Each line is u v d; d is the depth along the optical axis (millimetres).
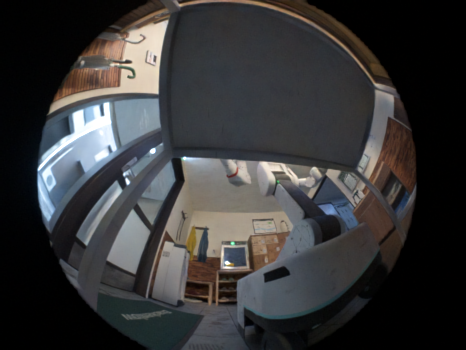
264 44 209
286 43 188
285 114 369
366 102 217
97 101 265
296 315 62
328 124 367
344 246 133
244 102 353
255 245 1903
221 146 451
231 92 333
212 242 2247
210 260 1883
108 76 234
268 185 598
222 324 296
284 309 88
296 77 276
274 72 278
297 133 410
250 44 215
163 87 278
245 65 271
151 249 994
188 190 2482
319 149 444
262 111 370
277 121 388
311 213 328
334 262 112
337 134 387
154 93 826
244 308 233
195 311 544
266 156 436
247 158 442
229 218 2845
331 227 237
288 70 264
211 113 376
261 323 97
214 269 1724
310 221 275
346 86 225
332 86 256
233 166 791
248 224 2707
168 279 805
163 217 1429
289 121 384
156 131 1110
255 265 1559
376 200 531
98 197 440
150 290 611
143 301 354
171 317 267
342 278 73
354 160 462
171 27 121
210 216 2857
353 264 84
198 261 1798
